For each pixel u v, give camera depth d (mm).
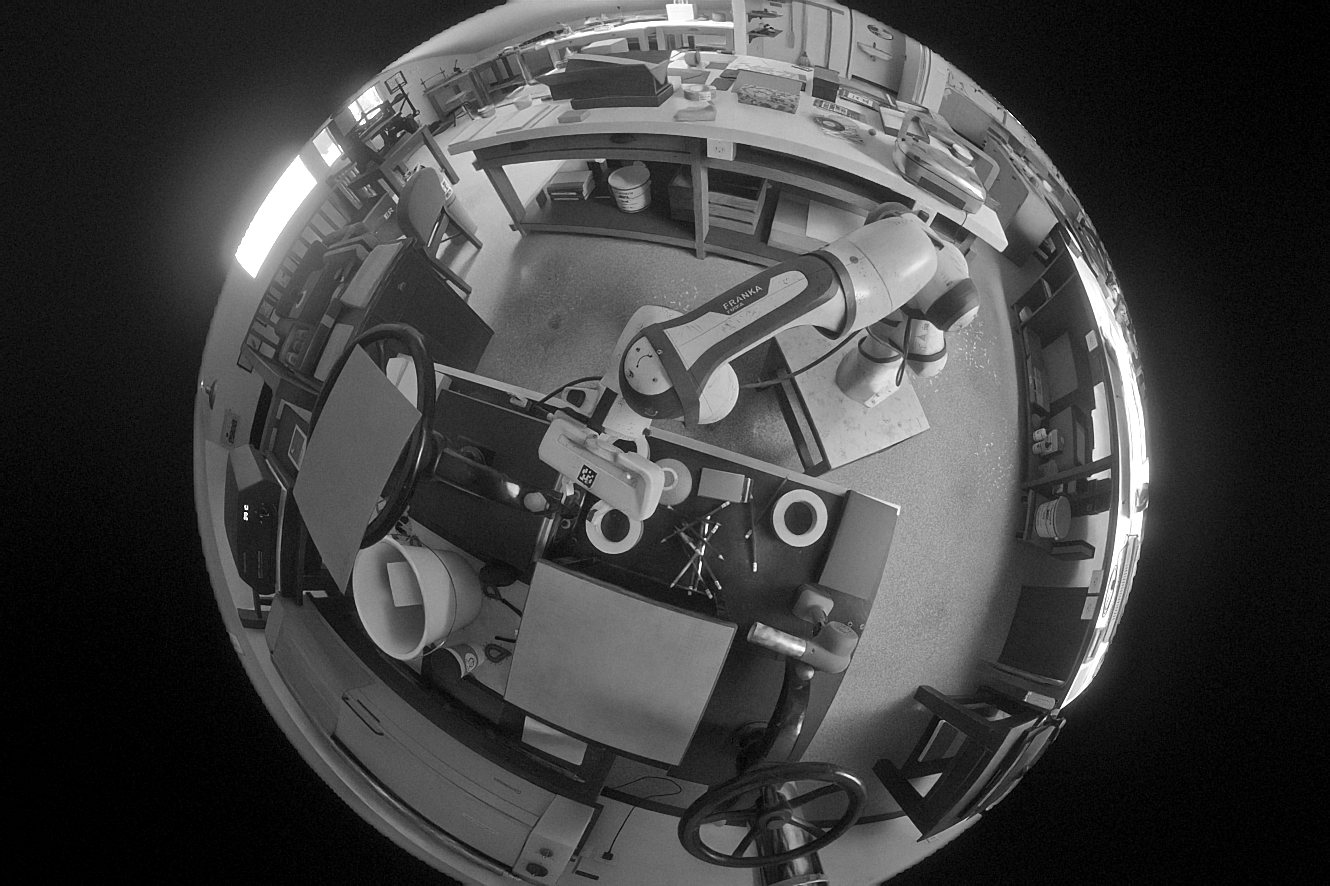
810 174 948
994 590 1180
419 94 1903
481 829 397
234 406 1528
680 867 655
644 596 549
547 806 558
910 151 617
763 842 535
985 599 1179
